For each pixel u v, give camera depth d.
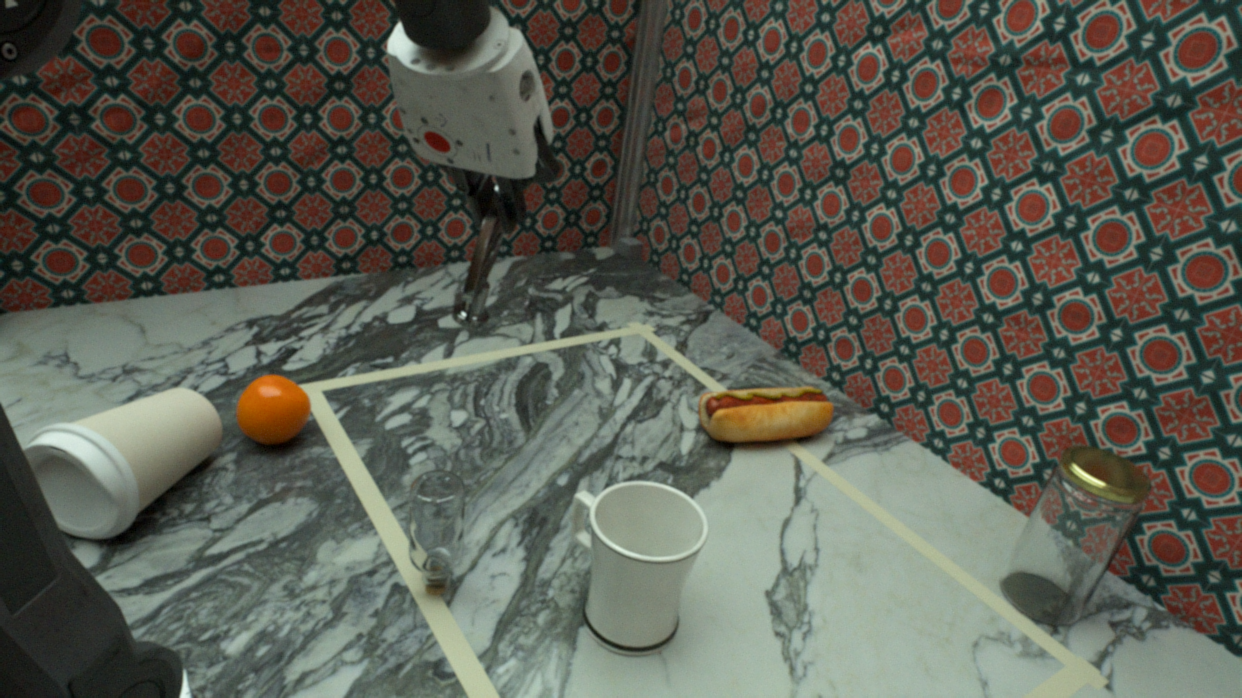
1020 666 0.630
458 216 1.126
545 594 0.626
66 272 0.887
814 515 0.761
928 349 0.869
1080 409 0.745
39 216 0.848
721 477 0.793
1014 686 0.611
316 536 0.646
